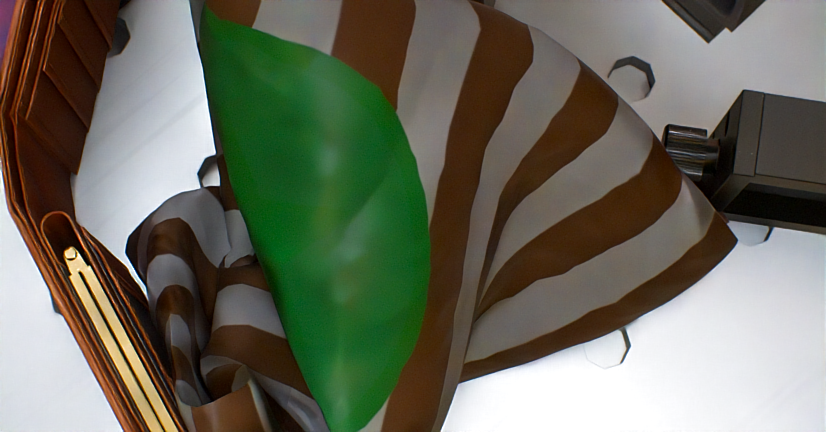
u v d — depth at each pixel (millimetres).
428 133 454
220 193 561
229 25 434
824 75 580
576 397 570
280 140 443
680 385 570
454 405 571
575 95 487
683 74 581
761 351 570
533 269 530
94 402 573
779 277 573
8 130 476
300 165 444
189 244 544
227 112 444
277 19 431
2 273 578
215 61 440
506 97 471
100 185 581
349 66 440
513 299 537
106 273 485
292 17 432
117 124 583
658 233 525
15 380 574
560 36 583
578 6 584
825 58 580
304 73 437
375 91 444
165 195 580
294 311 452
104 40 570
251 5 430
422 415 464
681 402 569
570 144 496
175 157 581
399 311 454
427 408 465
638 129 506
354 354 451
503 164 482
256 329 523
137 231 562
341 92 440
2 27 585
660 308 573
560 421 569
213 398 496
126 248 570
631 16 583
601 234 523
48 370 574
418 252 455
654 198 518
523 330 544
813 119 498
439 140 456
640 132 507
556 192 508
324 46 436
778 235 574
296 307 451
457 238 467
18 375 574
